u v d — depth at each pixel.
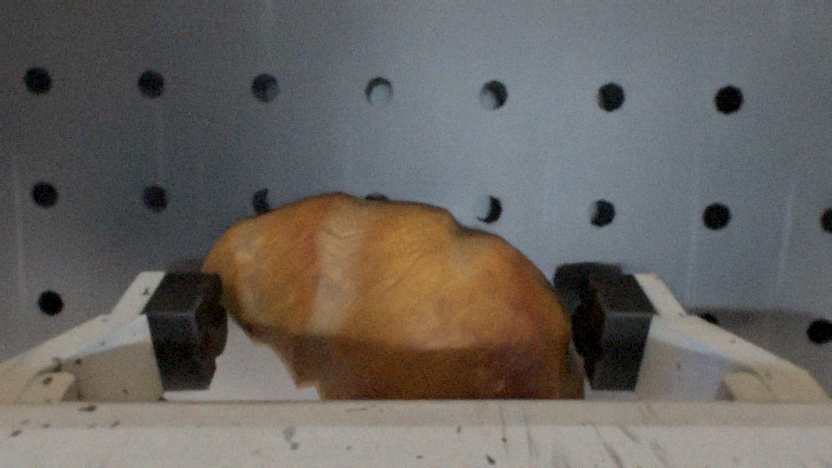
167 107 0.139
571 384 0.120
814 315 0.141
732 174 0.137
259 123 0.139
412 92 0.137
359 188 0.140
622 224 0.139
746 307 0.141
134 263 0.144
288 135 0.139
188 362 0.114
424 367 0.105
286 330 0.117
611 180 0.138
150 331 0.111
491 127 0.137
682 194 0.138
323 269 0.113
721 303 0.141
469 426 0.073
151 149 0.140
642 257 0.140
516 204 0.139
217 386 0.148
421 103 0.137
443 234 0.116
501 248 0.119
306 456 0.069
